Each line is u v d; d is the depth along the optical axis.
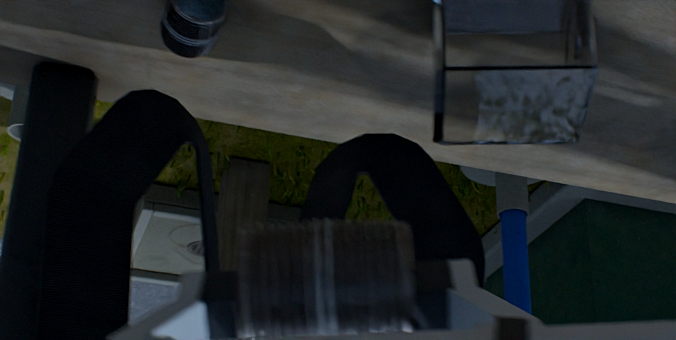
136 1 0.623
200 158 0.608
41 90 0.669
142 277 2.713
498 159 0.783
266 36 0.652
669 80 0.686
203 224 0.598
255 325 0.234
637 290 2.227
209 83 0.700
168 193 2.397
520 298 2.031
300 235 0.240
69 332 0.537
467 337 0.206
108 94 0.714
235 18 0.636
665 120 0.730
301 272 0.234
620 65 0.672
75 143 0.661
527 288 2.047
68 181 0.565
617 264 2.240
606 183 0.813
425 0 0.617
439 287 0.244
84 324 0.541
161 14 0.634
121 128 0.595
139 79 0.697
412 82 0.694
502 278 2.604
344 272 0.233
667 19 0.629
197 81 0.698
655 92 0.699
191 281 0.252
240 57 0.672
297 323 0.233
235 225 2.215
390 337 0.208
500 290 2.603
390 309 0.233
